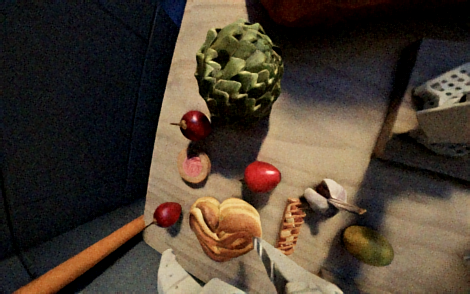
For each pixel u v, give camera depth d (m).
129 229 0.282
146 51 0.323
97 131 0.284
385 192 0.162
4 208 0.180
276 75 0.116
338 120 0.171
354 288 0.172
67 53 0.196
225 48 0.104
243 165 0.219
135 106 0.352
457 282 0.143
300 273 0.063
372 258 0.133
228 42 0.101
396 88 0.144
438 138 0.102
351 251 0.151
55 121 0.212
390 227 0.164
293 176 0.197
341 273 0.190
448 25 0.121
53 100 0.201
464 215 0.136
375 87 0.153
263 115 0.151
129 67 0.300
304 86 0.178
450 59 0.115
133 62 0.304
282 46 0.180
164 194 0.281
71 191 0.268
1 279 0.170
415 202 0.152
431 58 0.120
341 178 0.177
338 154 0.175
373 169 0.164
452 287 0.145
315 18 0.141
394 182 0.158
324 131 0.178
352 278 0.186
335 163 0.178
